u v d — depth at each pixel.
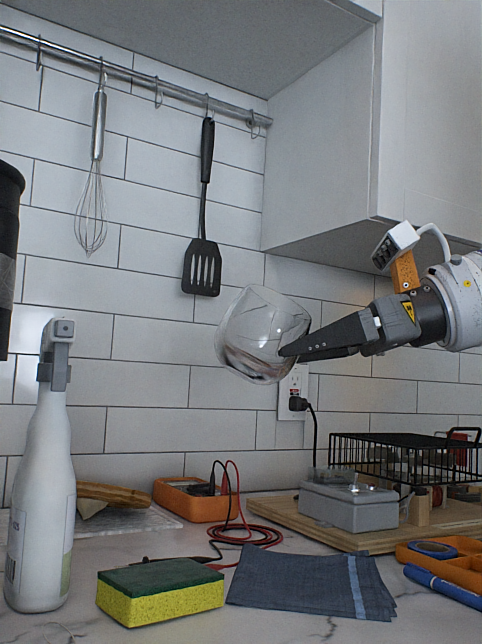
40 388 0.559
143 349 1.005
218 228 1.097
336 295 1.246
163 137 1.045
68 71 0.958
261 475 1.122
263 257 1.149
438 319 0.569
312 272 1.214
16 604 0.505
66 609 0.520
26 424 0.896
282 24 0.925
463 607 0.577
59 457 0.534
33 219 0.916
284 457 1.153
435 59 0.972
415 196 0.916
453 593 0.592
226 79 1.103
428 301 0.571
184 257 0.982
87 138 0.970
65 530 0.520
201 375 1.063
